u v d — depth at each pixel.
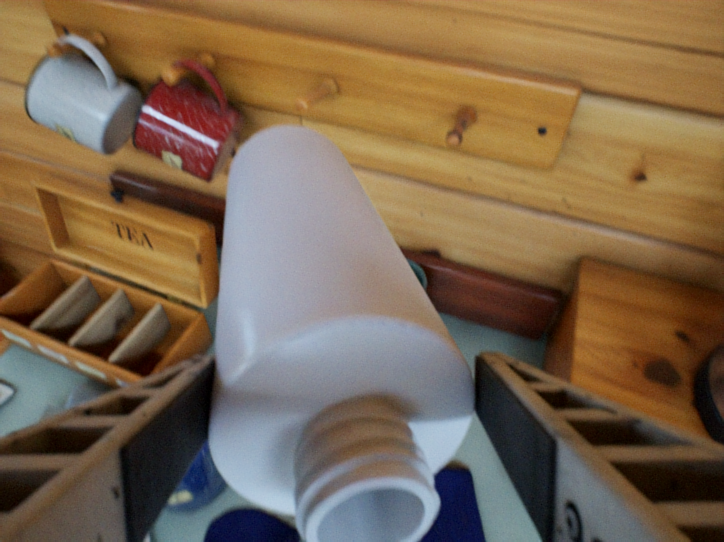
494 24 0.392
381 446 0.079
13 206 0.881
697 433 0.389
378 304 0.088
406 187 0.539
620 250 0.500
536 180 0.477
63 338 0.594
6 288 1.180
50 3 0.507
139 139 0.477
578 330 0.453
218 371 0.092
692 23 0.346
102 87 0.504
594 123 0.419
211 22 0.459
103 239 0.603
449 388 0.093
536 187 0.482
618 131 0.417
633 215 0.467
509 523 0.475
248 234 0.124
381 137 0.504
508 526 0.474
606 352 0.437
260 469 0.092
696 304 0.477
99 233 0.600
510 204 0.513
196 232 0.509
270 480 0.094
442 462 0.105
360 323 0.083
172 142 0.473
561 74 0.401
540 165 0.443
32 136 0.713
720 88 0.369
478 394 0.099
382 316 0.085
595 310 0.469
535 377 0.086
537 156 0.437
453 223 0.551
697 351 0.440
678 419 0.396
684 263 0.484
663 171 0.427
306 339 0.082
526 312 0.583
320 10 0.433
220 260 0.695
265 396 0.085
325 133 0.526
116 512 0.060
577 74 0.397
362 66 0.435
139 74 0.533
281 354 0.082
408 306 0.092
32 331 0.540
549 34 0.383
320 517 0.075
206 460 0.426
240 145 0.582
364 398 0.087
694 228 0.455
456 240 0.568
